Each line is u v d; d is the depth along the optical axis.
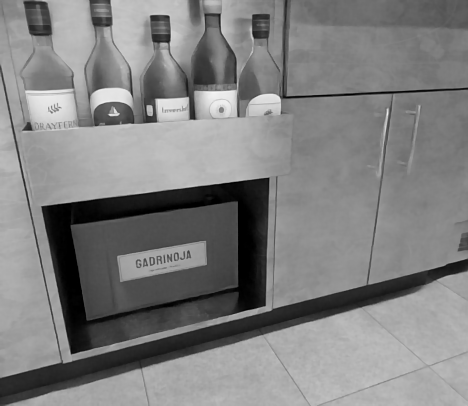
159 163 0.661
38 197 0.608
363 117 0.910
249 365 0.964
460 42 0.940
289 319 1.125
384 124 0.888
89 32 0.649
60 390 0.895
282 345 1.029
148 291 0.971
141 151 0.643
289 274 0.989
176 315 0.963
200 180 0.699
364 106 0.901
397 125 0.955
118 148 0.628
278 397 0.873
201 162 0.688
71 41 0.644
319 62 0.822
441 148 1.036
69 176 0.614
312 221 0.959
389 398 0.870
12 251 0.722
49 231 0.778
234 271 1.046
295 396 0.876
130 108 0.641
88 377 0.930
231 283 1.057
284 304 1.017
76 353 0.842
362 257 1.064
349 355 0.994
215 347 1.024
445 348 1.016
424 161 1.029
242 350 1.013
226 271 1.038
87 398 0.873
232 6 0.719
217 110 0.678
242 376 0.931
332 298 1.161
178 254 0.967
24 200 0.700
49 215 0.814
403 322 1.115
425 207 1.089
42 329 0.795
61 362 0.903
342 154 0.924
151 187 0.670
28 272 0.745
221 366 0.961
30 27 0.564
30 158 0.585
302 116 0.850
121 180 0.647
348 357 0.988
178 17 0.692
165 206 1.225
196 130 0.665
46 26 0.570
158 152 0.654
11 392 0.881
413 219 1.088
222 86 0.667
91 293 0.917
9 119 0.649
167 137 0.651
